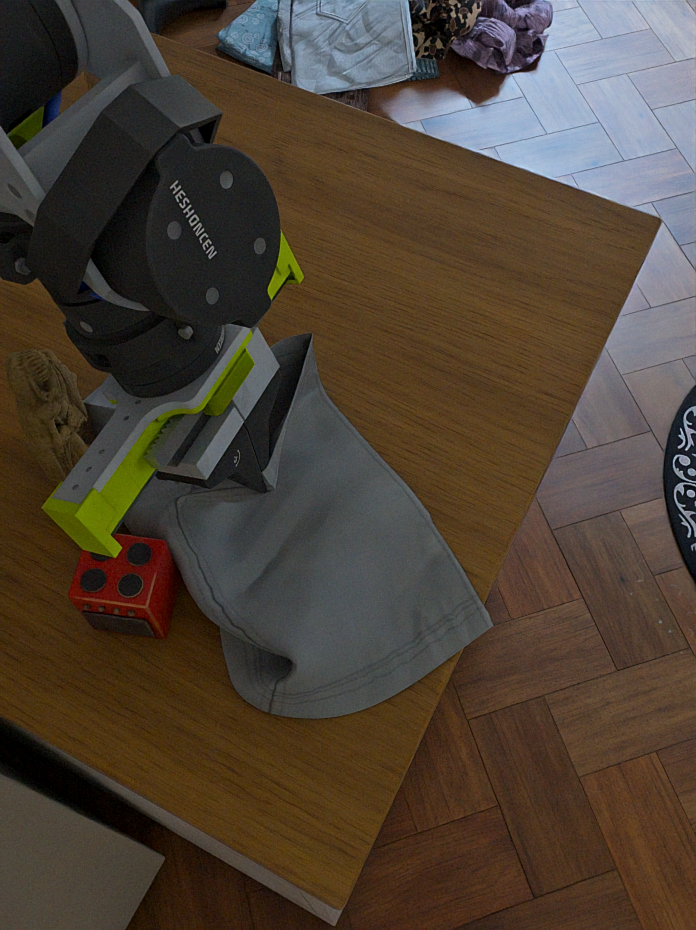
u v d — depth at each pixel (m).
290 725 0.491
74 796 1.171
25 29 0.300
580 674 1.254
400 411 0.589
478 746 1.205
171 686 0.500
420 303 0.632
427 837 1.151
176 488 0.533
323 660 0.481
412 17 1.760
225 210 0.310
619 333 1.540
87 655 0.508
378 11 1.763
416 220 0.670
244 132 0.713
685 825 1.161
